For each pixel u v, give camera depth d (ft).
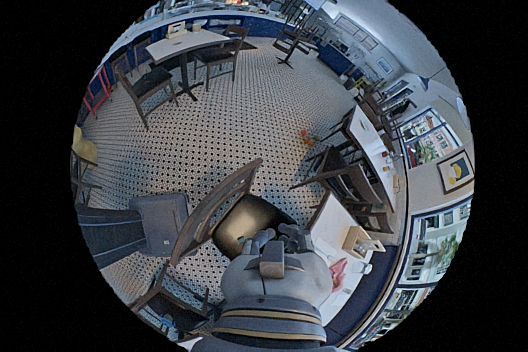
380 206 3.767
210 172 3.323
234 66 3.833
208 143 3.527
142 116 2.102
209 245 2.689
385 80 10.881
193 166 3.158
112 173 1.648
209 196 0.878
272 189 3.929
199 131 3.501
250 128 4.273
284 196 4.019
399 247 1.719
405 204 2.640
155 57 1.048
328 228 1.453
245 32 2.421
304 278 0.182
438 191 1.315
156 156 2.699
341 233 1.521
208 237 1.589
